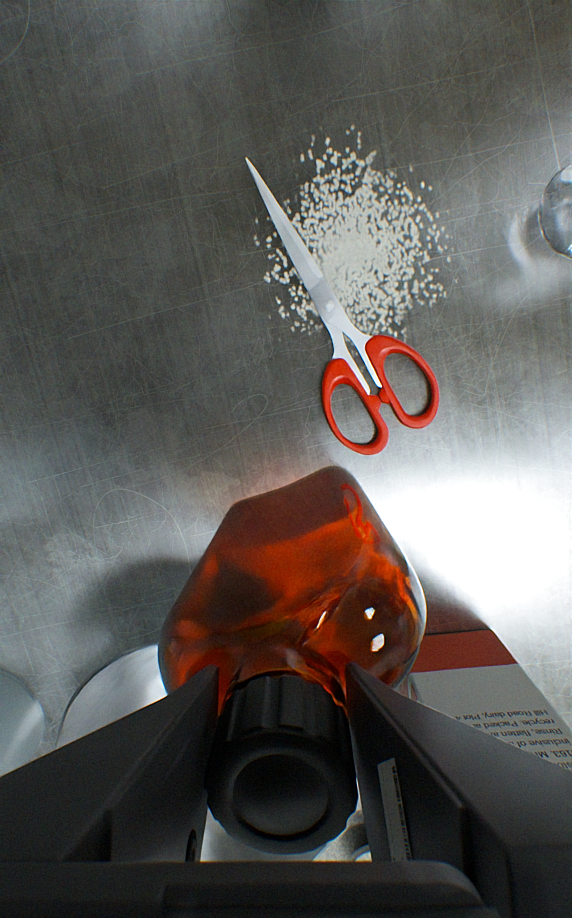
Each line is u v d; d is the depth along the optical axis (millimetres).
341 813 91
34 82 264
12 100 267
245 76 256
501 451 284
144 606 320
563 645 305
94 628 326
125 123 265
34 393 298
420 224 264
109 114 265
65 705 340
